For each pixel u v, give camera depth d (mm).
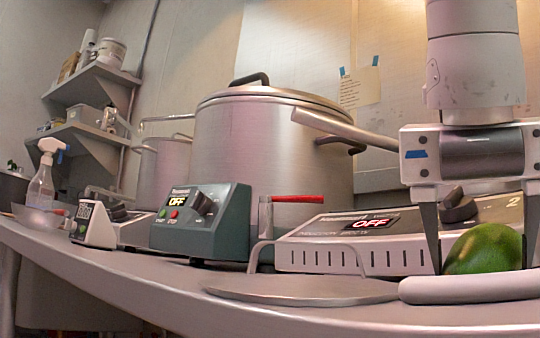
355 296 253
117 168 1745
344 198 746
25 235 463
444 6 301
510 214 387
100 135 1626
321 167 720
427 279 255
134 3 2481
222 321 224
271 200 573
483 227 320
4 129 1835
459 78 286
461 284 242
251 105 713
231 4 1787
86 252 428
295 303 239
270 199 572
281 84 1401
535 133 286
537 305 200
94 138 1673
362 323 189
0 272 596
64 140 1755
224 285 253
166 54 1918
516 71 293
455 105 285
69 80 1865
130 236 673
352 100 1224
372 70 1240
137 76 1969
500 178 285
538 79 993
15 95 1972
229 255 542
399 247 396
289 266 447
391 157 1085
